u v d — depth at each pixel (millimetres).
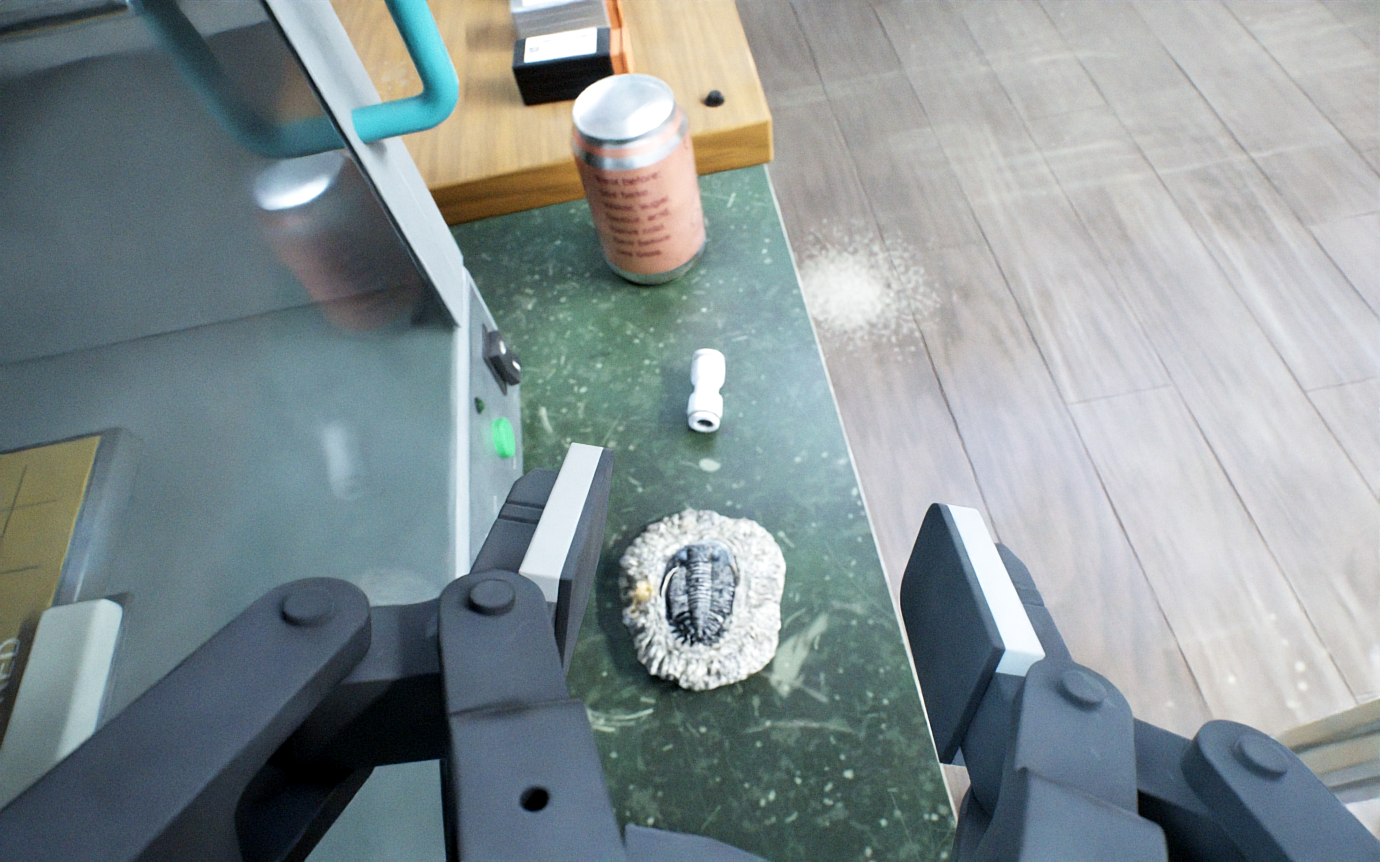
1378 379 1265
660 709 373
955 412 1328
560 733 70
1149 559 1164
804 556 403
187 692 73
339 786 89
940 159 1633
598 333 493
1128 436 1267
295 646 80
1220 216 1471
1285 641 1084
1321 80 1618
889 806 341
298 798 87
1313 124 1559
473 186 559
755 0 2000
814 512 414
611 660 388
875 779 347
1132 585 1148
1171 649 1097
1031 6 1855
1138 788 88
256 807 85
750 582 381
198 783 66
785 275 498
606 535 422
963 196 1573
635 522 424
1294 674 1062
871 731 357
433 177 557
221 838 70
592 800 65
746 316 485
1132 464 1242
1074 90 1691
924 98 1735
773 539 410
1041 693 91
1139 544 1177
